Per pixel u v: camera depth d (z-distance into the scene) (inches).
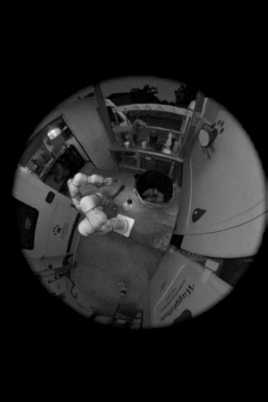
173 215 29.98
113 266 46.15
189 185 40.06
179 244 29.25
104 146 61.45
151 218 30.29
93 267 45.24
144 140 46.33
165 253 44.70
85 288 34.51
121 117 56.87
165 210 30.97
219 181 15.88
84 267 44.61
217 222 13.77
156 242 26.88
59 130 32.54
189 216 31.53
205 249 13.71
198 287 8.34
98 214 12.16
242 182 7.20
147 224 29.59
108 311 22.16
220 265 33.38
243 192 6.96
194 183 34.42
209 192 20.32
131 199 31.87
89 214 11.39
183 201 44.19
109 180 38.40
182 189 52.24
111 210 32.58
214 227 13.96
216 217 14.71
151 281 37.71
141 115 268.38
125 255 49.40
